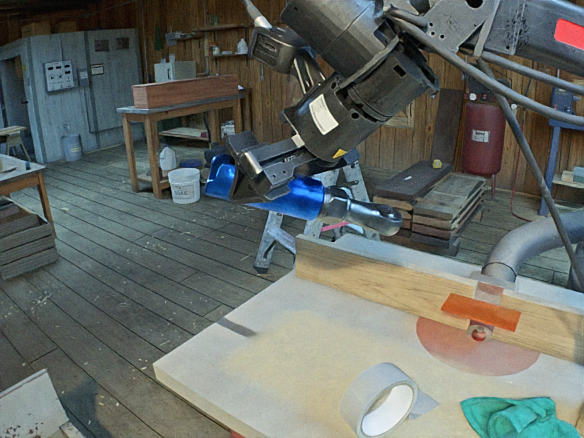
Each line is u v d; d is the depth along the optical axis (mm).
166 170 4554
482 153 3766
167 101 3966
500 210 3668
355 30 265
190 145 6530
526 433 442
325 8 262
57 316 2259
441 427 498
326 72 5045
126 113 4042
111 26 7284
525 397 529
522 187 4120
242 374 609
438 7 252
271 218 2610
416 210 2821
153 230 3419
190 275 2716
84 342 2049
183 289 2554
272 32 340
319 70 338
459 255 2881
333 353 648
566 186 3834
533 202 3853
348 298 796
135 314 2302
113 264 2865
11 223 2862
